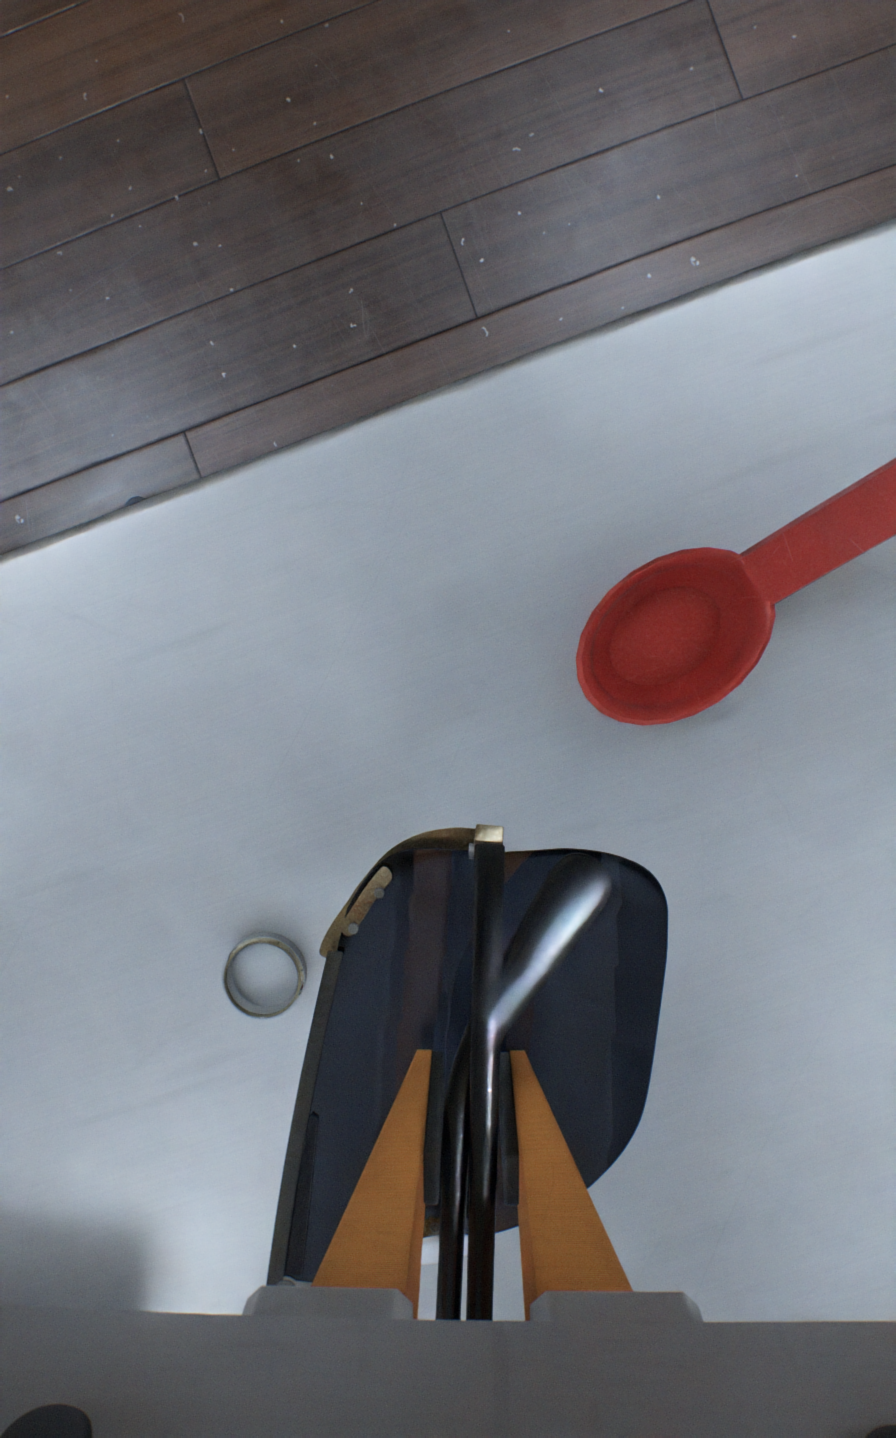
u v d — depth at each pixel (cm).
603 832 30.4
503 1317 31.7
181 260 112.7
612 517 29.6
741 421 29.3
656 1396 7.0
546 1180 12.5
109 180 112.3
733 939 30.5
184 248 112.6
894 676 29.7
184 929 31.1
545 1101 15.0
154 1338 7.6
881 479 25.3
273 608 30.2
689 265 110.7
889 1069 30.6
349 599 30.1
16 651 30.6
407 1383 7.2
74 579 30.4
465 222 111.2
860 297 28.8
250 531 30.1
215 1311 32.1
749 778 30.1
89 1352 7.5
